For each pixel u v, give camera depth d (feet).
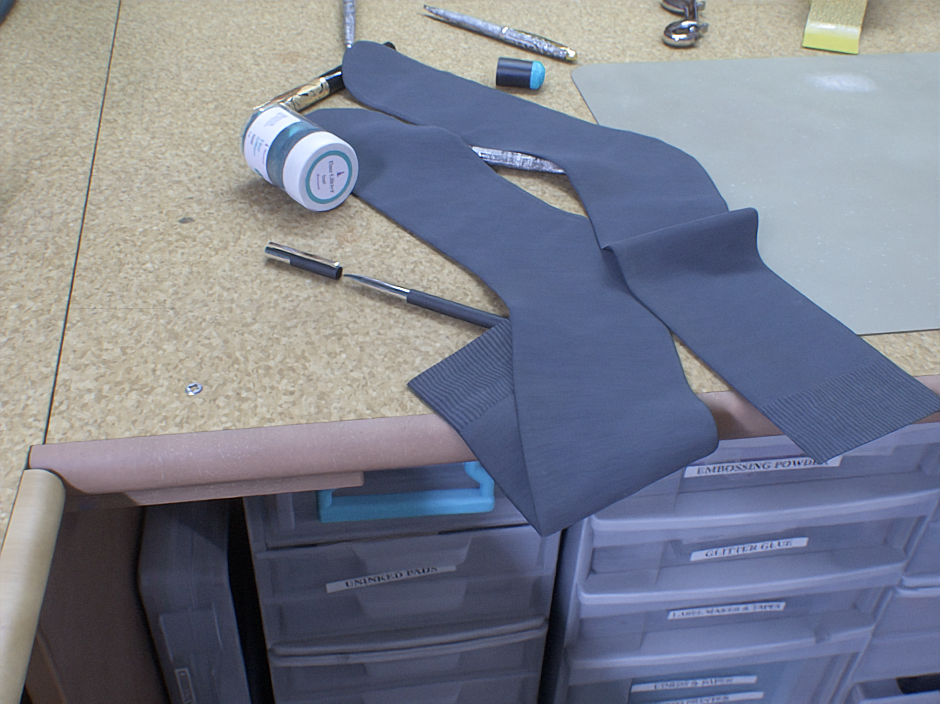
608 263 1.529
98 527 2.400
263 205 1.640
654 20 2.372
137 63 2.064
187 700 3.074
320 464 1.229
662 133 1.896
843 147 1.876
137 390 1.271
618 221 1.617
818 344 1.384
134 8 2.304
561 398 1.266
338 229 1.591
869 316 1.452
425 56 2.152
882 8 2.491
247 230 1.578
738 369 1.335
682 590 2.842
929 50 2.282
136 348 1.337
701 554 2.860
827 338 1.395
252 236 1.565
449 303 1.404
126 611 2.642
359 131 1.807
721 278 1.501
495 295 1.464
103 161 1.735
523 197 1.674
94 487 1.196
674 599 2.854
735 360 1.350
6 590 1.025
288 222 1.602
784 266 1.548
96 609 2.330
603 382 1.292
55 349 1.329
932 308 1.474
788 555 2.956
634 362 1.335
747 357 1.356
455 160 1.741
